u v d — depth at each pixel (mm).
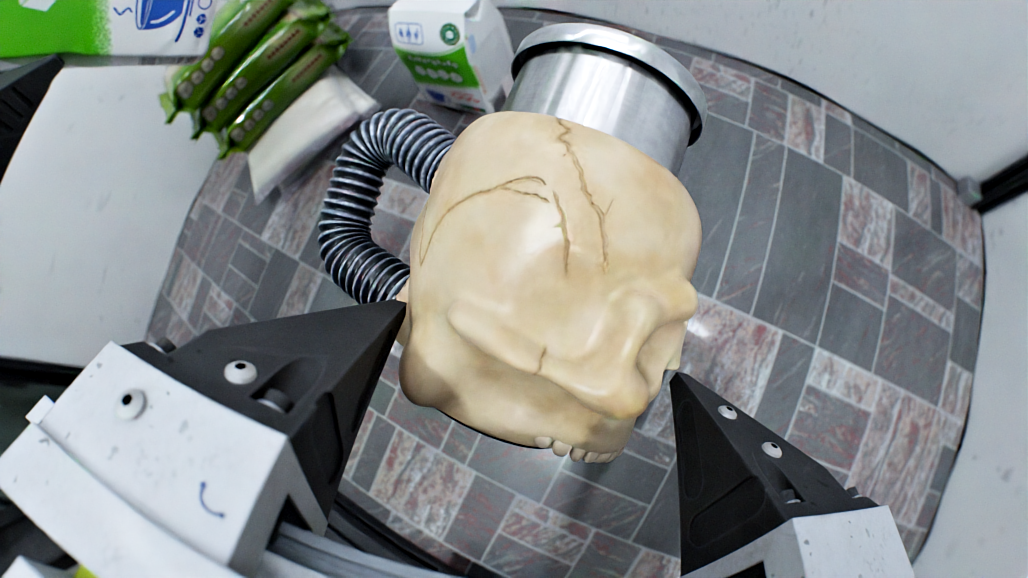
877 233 301
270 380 55
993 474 155
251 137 427
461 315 82
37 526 114
